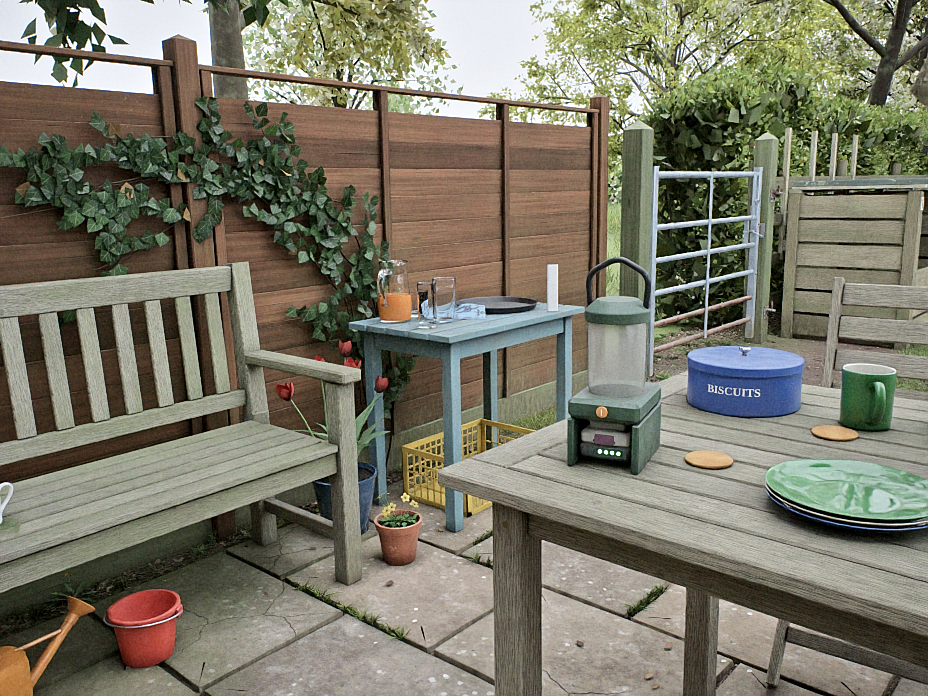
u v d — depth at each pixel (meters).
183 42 2.389
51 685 1.916
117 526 1.813
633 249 4.314
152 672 1.955
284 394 2.460
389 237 3.125
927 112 10.542
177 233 2.457
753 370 1.365
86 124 2.235
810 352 5.458
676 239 6.545
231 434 2.390
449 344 2.573
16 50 2.088
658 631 2.105
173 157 2.395
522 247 3.811
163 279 2.316
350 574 2.350
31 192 2.111
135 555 2.491
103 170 2.287
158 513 1.885
